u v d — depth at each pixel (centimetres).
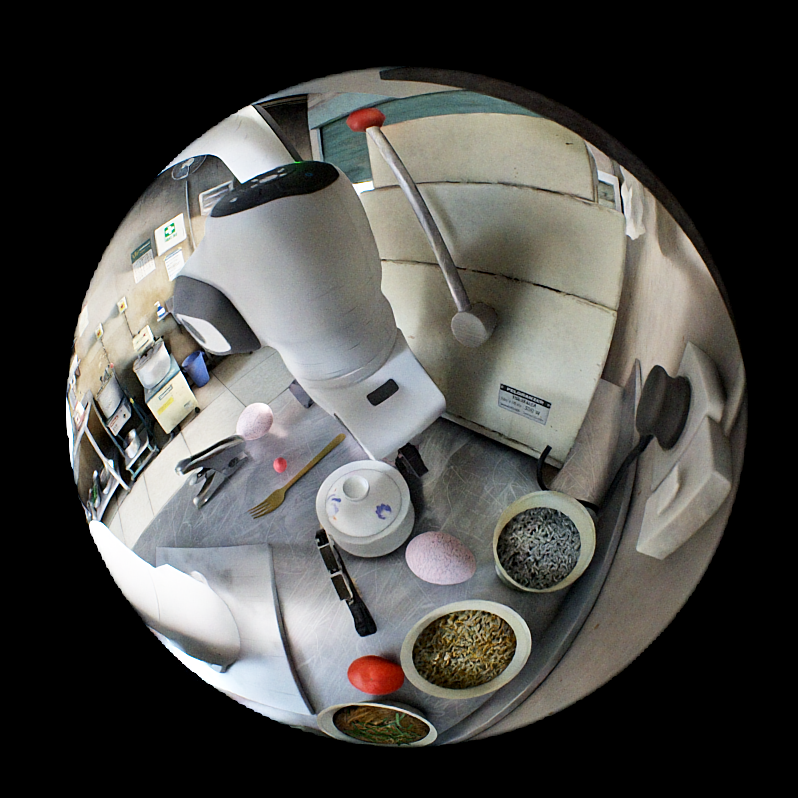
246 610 24.1
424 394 19.4
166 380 159.5
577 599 19.6
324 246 11.0
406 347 20.2
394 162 18.9
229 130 7.0
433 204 23.7
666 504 9.4
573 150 10.9
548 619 22.1
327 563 26.7
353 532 27.8
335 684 18.2
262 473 42.3
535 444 36.1
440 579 25.4
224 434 174.6
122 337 139.1
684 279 15.5
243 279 11.0
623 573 15.2
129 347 151.4
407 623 25.0
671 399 11.3
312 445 45.8
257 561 29.8
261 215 8.5
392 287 34.8
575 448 39.2
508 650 17.7
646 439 14.9
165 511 36.1
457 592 27.3
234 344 15.8
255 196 8.1
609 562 19.2
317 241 10.6
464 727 9.6
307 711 12.6
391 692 15.9
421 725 10.9
